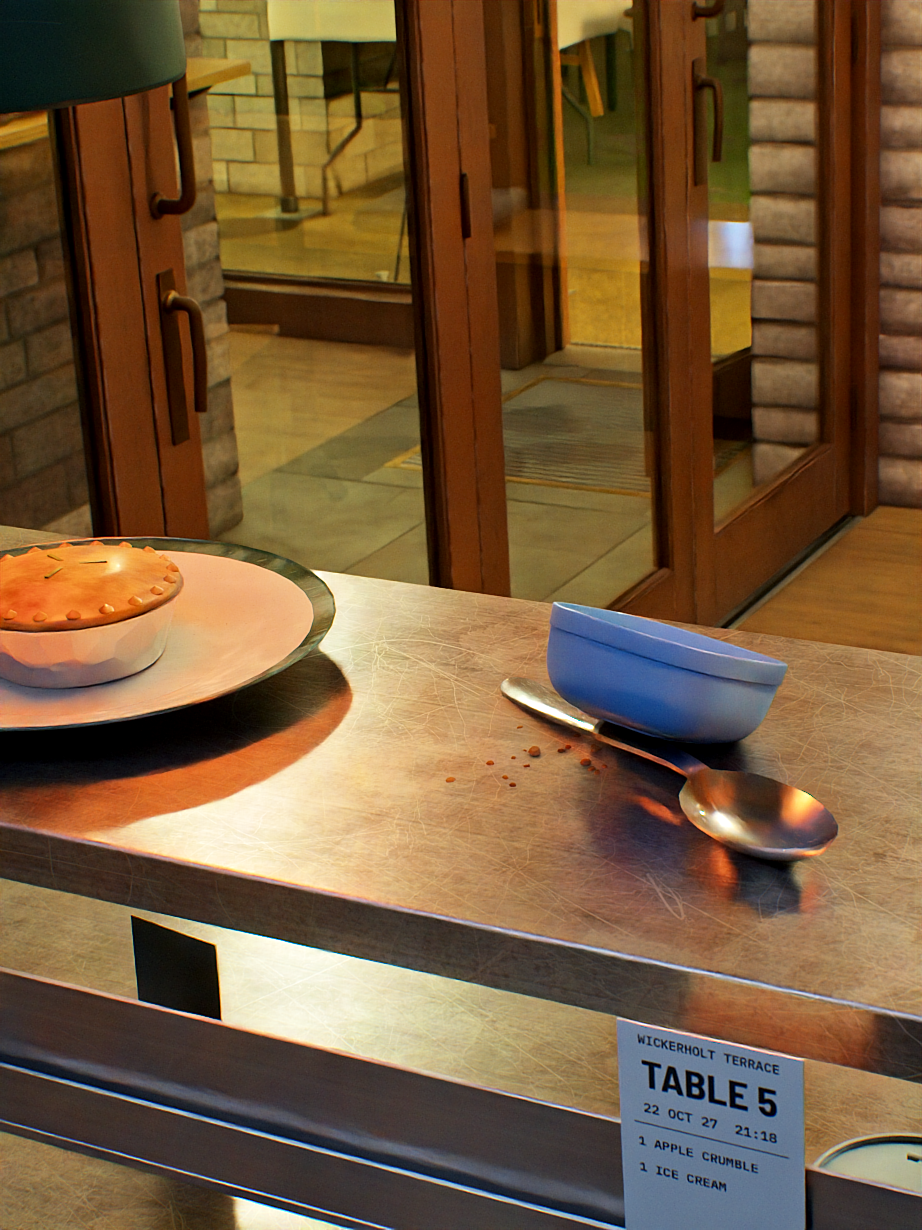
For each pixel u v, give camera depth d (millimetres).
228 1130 1102
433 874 1089
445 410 3814
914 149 5186
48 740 1245
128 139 3047
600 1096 1665
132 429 3128
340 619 1377
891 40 5124
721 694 1145
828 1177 966
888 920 1029
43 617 1262
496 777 1177
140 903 1134
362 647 1337
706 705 1142
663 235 4426
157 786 1188
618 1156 1012
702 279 4585
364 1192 1076
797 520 5160
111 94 1170
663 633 1241
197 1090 1115
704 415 4673
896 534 5312
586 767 1182
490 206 3855
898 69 5135
